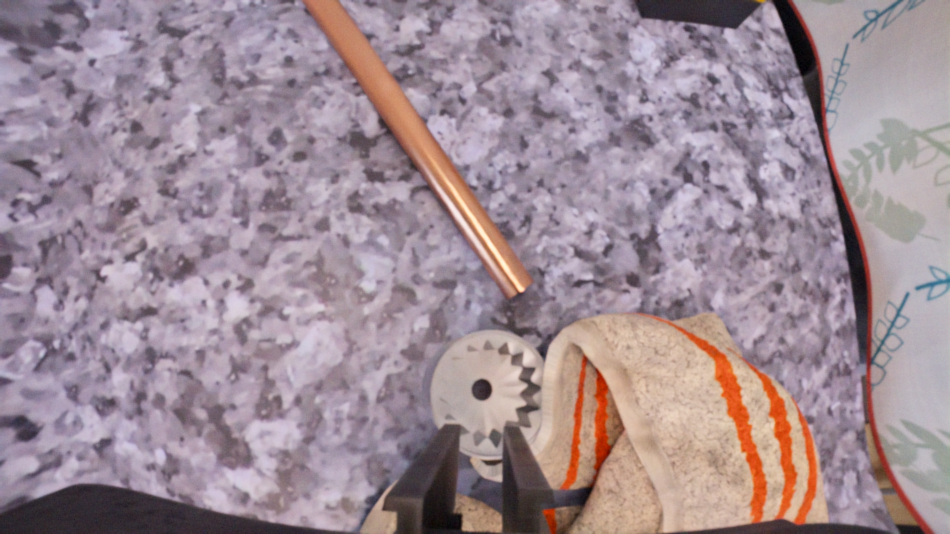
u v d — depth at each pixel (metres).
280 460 0.201
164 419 0.196
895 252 0.246
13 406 0.185
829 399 0.249
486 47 0.255
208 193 0.218
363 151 0.233
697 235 0.254
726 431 0.189
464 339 0.178
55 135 0.209
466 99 0.247
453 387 0.194
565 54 0.262
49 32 0.219
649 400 0.194
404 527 0.057
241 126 0.226
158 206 0.213
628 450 0.204
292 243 0.220
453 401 0.193
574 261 0.240
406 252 0.227
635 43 0.271
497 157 0.244
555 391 0.173
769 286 0.255
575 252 0.241
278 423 0.204
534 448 0.173
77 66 0.217
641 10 0.272
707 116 0.270
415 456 0.210
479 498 0.211
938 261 0.225
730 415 0.189
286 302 0.214
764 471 0.185
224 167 0.221
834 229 0.271
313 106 0.234
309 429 0.206
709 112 0.270
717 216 0.258
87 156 0.210
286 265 0.217
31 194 0.202
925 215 0.227
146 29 0.227
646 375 0.191
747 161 0.268
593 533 0.190
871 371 0.254
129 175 0.213
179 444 0.195
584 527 0.192
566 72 0.260
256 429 0.202
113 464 0.187
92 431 0.188
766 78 0.284
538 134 0.250
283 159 0.226
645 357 0.181
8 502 0.180
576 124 0.255
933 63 0.218
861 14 0.260
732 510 0.183
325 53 0.240
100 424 0.189
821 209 0.272
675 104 0.268
